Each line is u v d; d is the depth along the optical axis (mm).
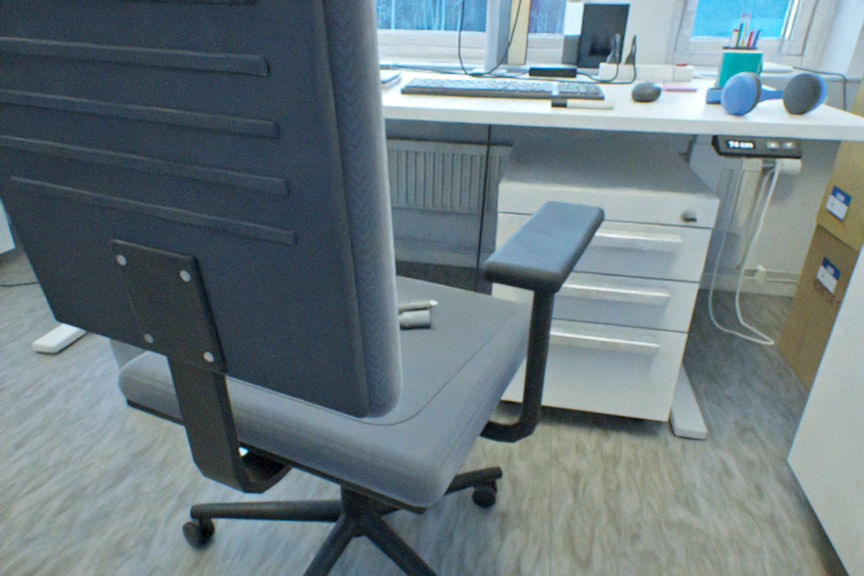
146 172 469
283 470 719
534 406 737
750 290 2134
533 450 1339
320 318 466
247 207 440
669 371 1286
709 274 2093
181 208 472
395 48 2246
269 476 700
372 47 375
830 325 1497
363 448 643
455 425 681
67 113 475
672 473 1283
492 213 2109
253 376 545
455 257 2302
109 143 471
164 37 395
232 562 1054
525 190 1182
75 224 546
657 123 1057
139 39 405
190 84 405
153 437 1355
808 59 2010
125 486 1216
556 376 1345
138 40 406
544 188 1173
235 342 530
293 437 670
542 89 1264
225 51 379
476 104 1170
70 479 1233
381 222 434
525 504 1191
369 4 363
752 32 1452
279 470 714
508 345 848
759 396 1554
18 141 515
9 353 1671
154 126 440
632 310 1244
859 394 1002
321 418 683
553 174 1278
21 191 557
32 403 1464
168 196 472
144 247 512
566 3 2101
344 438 655
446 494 1093
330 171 392
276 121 389
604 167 1347
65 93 464
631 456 1329
